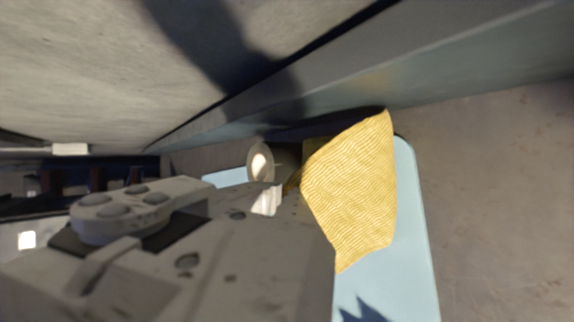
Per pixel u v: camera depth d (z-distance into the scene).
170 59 0.127
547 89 0.093
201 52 0.120
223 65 0.137
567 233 0.090
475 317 0.114
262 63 0.136
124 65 0.133
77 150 0.655
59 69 0.137
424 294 0.131
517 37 0.055
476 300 0.114
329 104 0.121
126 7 0.083
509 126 0.102
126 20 0.091
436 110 0.126
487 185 0.109
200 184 0.072
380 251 0.152
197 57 0.126
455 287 0.121
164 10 0.085
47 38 0.102
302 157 0.187
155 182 0.071
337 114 0.152
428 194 0.130
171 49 0.116
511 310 0.104
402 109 0.141
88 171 2.624
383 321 0.152
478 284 0.113
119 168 2.814
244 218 0.058
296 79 0.106
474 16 0.053
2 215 0.958
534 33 0.053
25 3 0.080
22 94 0.183
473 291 0.115
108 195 0.058
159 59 0.127
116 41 0.107
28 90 0.174
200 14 0.088
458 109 0.118
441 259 0.126
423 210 0.132
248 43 0.112
